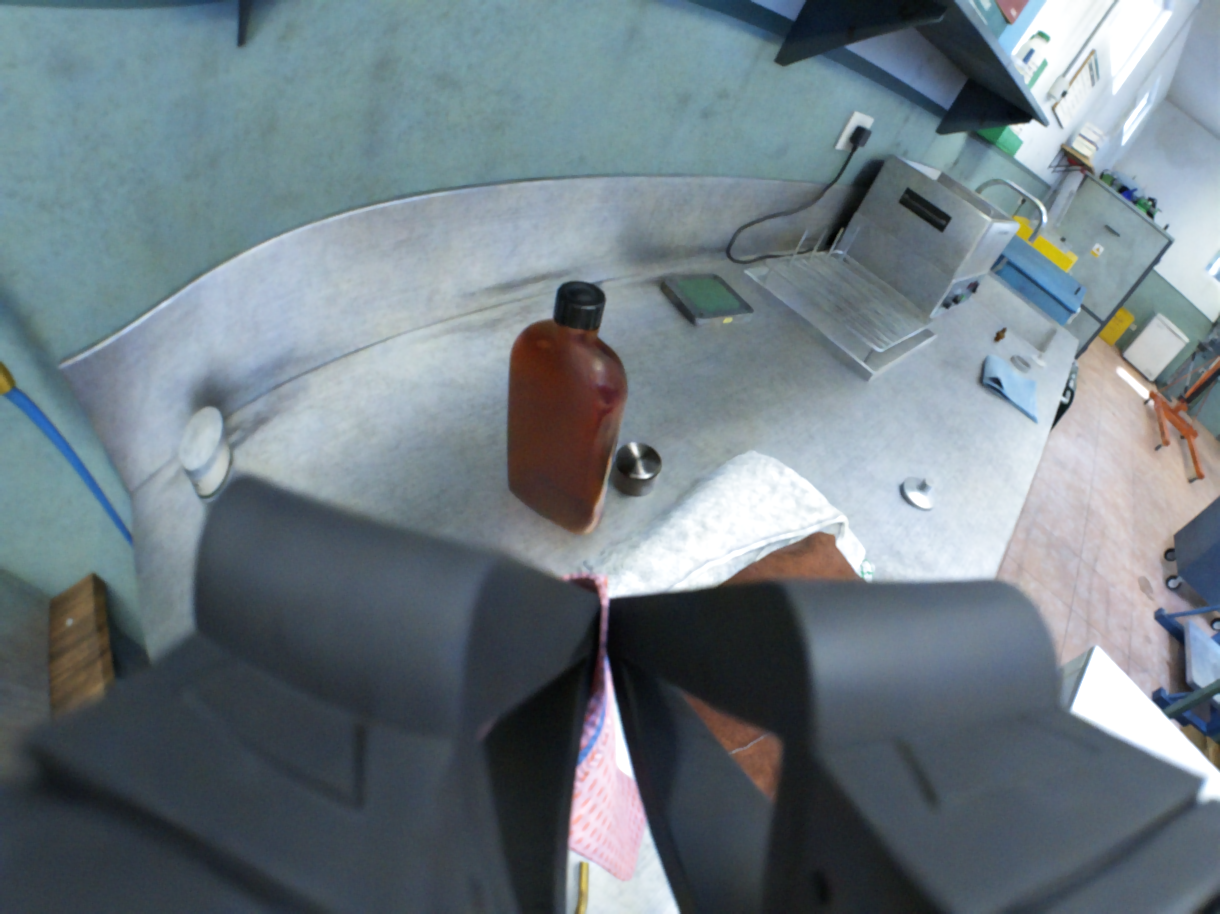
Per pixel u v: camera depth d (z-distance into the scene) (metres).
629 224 0.605
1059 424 3.520
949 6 0.467
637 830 0.186
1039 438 0.984
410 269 0.360
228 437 0.188
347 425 0.301
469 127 0.329
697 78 0.524
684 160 0.620
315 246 0.238
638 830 0.187
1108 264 3.810
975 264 1.085
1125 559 2.647
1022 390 1.099
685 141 0.594
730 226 0.799
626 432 0.486
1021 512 2.426
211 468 0.145
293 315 0.247
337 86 0.166
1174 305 6.541
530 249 0.491
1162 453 4.525
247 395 0.217
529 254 0.495
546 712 0.051
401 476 0.314
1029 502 2.533
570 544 0.373
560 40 0.340
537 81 0.357
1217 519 2.545
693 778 0.050
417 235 0.345
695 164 0.644
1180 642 2.333
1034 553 2.237
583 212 0.523
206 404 0.156
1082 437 3.591
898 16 0.503
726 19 0.478
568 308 0.261
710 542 0.373
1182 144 5.590
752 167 0.752
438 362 0.405
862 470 0.637
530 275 0.517
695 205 0.689
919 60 0.867
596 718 0.075
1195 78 4.028
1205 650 2.159
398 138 0.267
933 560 0.585
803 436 0.626
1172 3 2.047
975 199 1.225
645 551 0.350
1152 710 0.558
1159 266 6.436
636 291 0.660
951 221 0.977
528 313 0.521
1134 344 6.540
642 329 0.610
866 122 0.894
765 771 0.309
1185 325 6.567
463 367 0.420
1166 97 5.329
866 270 1.023
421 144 0.294
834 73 0.718
